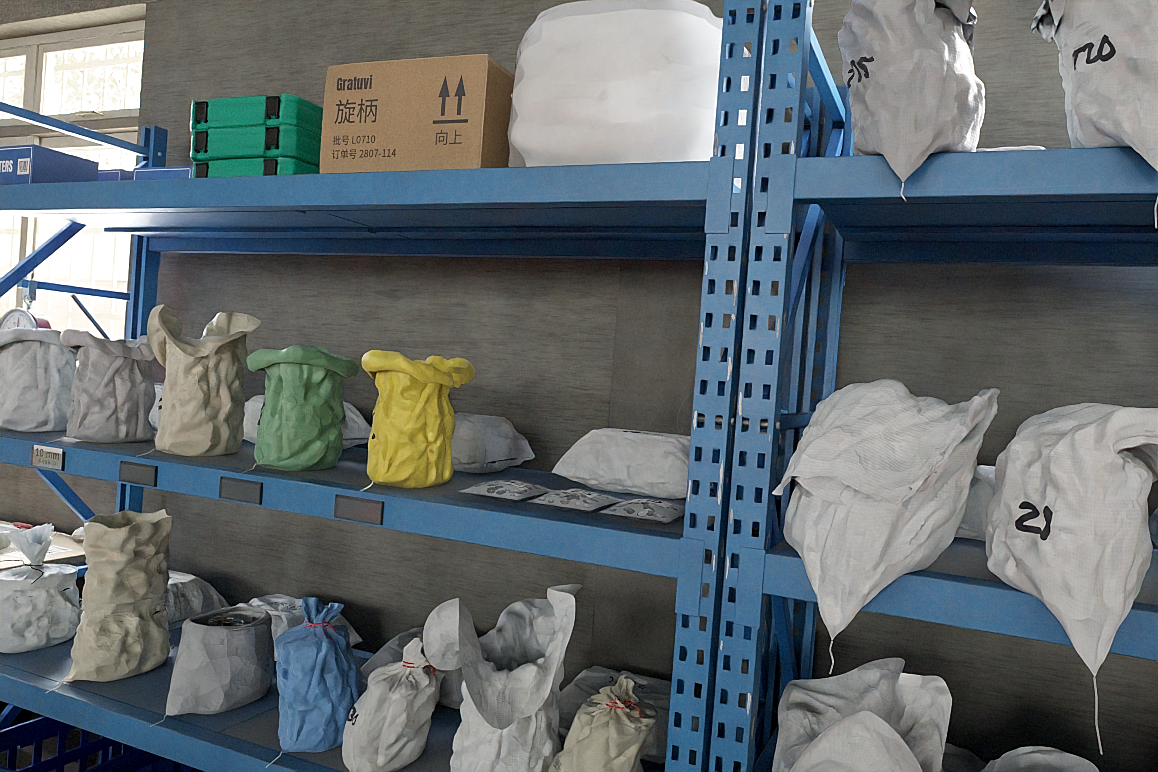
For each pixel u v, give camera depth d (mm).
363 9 2415
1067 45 1114
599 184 1350
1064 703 1690
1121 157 1065
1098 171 1075
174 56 2713
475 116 1571
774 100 1241
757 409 1243
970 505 1479
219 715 1789
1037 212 1362
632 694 1446
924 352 1805
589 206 1393
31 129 3136
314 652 1666
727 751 1252
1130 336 1656
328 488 1555
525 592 2176
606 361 2097
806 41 1243
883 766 1120
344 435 2132
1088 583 1012
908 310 1820
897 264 1830
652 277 1968
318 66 2477
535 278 2180
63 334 1898
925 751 1216
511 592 2192
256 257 2560
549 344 2161
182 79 2697
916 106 1123
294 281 2499
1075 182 1085
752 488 1244
